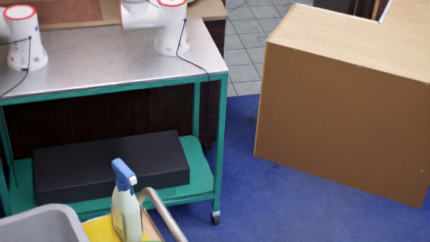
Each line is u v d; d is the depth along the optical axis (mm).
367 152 2971
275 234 2855
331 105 2906
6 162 3000
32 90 2187
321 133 3023
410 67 2729
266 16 4588
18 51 2247
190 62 2378
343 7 3852
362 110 2850
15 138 2935
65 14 2709
